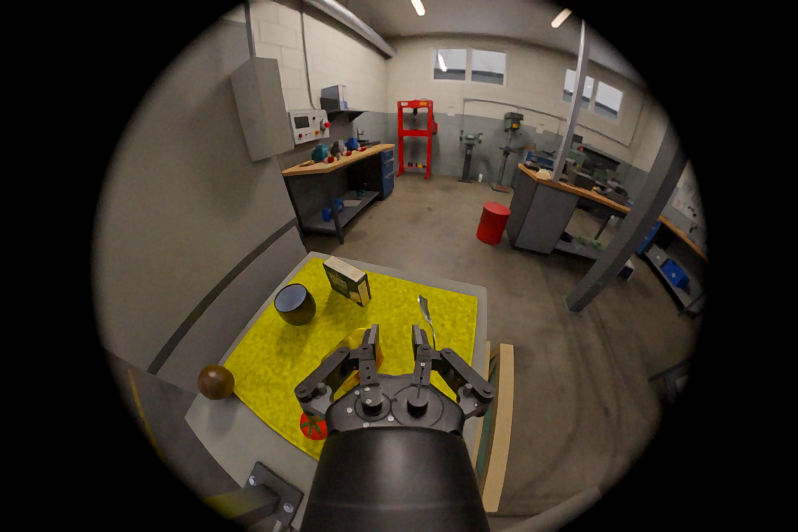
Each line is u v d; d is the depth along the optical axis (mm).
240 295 463
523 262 1674
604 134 1936
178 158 201
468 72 2323
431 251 1822
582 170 2424
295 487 137
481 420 350
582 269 1563
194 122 199
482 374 285
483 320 371
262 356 301
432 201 2775
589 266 1596
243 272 466
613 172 2102
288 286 357
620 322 1002
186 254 281
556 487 352
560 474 399
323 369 113
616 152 2005
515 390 832
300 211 1987
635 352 758
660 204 413
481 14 1070
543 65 1654
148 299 190
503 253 1786
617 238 744
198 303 324
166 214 214
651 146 1267
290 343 330
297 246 693
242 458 149
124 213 120
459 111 2954
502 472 239
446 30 1686
